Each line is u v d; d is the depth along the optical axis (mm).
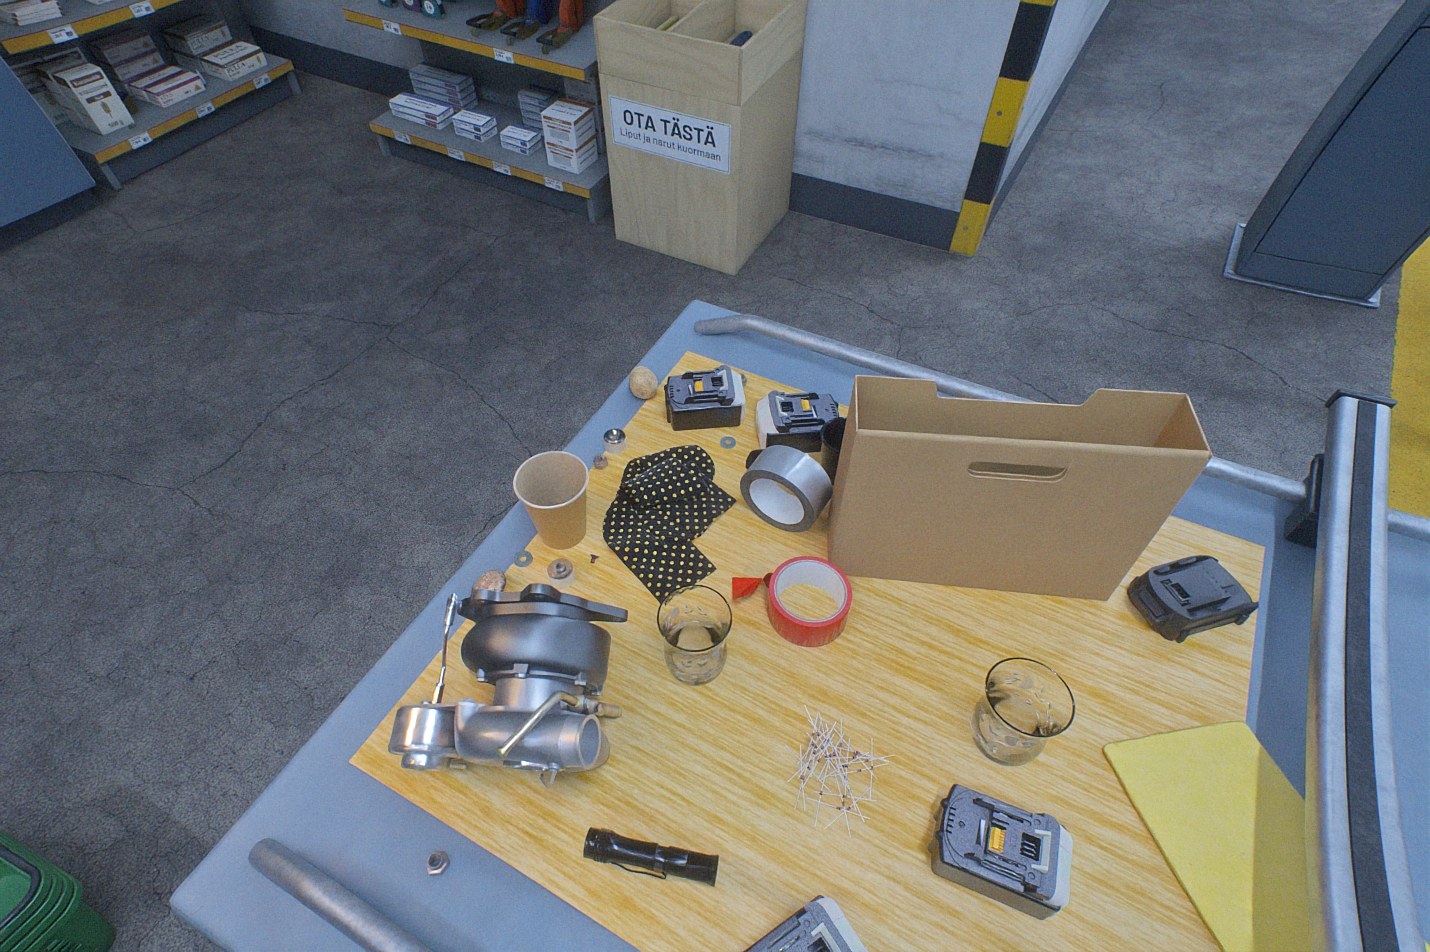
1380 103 2331
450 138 3237
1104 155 3304
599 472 1114
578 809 823
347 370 2582
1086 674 907
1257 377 2461
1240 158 3247
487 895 778
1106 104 3572
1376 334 2565
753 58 2371
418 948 705
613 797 829
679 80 2454
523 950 748
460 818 821
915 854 790
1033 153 3334
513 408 2455
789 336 1218
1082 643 931
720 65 2357
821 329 2664
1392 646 930
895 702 888
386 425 2419
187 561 2116
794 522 1017
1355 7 3978
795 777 838
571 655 772
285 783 852
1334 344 2543
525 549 1031
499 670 773
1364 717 776
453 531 2155
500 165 3116
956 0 2377
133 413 2474
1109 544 884
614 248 2993
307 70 3944
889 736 864
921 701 889
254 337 2695
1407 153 2379
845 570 985
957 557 936
